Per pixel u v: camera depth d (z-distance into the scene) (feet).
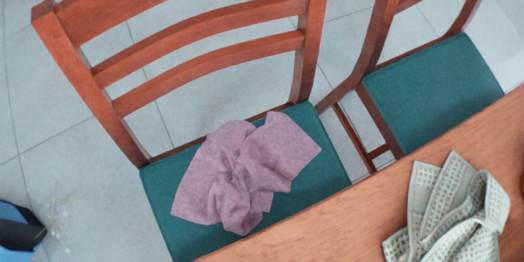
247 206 2.336
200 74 2.057
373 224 1.492
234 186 2.336
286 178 2.516
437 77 2.829
